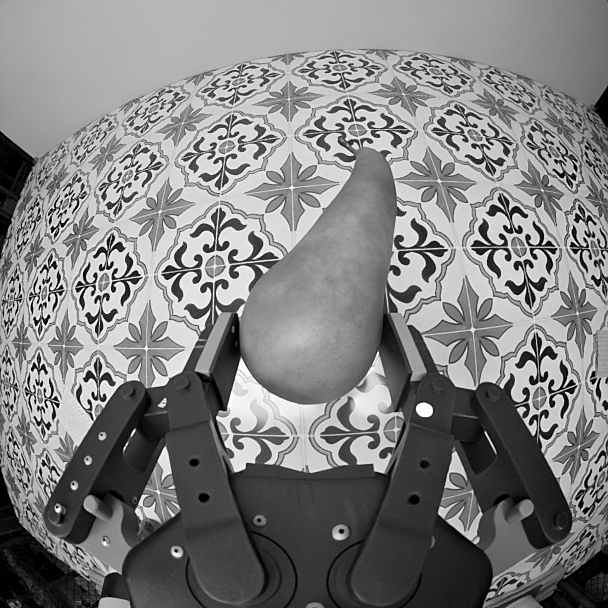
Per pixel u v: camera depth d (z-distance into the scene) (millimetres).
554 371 249
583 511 170
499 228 301
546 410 240
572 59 225
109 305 346
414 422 64
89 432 57
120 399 69
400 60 400
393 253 311
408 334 98
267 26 360
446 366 275
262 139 375
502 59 350
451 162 331
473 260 297
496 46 320
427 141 343
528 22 205
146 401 73
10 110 290
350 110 372
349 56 415
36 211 449
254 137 379
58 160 486
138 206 379
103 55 315
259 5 305
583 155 308
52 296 372
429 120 353
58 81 314
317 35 389
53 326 357
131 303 341
